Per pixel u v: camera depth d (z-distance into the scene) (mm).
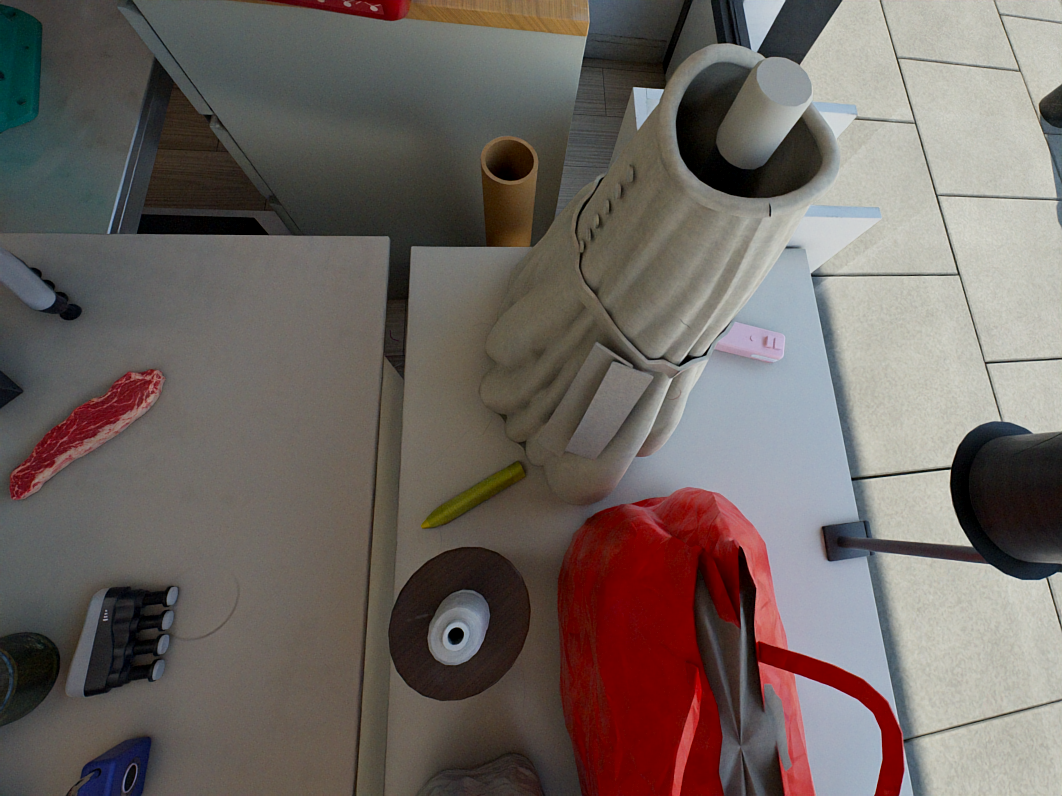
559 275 401
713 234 245
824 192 233
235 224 1222
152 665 511
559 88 796
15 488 534
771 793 396
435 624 450
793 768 406
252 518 578
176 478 574
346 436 623
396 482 919
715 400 769
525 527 661
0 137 693
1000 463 414
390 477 870
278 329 643
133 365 598
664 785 386
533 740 594
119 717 505
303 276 669
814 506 751
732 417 766
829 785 645
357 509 602
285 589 564
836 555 728
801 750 416
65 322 597
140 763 487
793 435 778
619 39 1850
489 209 785
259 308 646
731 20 1427
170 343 613
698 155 368
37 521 537
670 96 235
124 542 547
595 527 569
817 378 817
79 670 494
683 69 237
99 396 582
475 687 495
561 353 420
